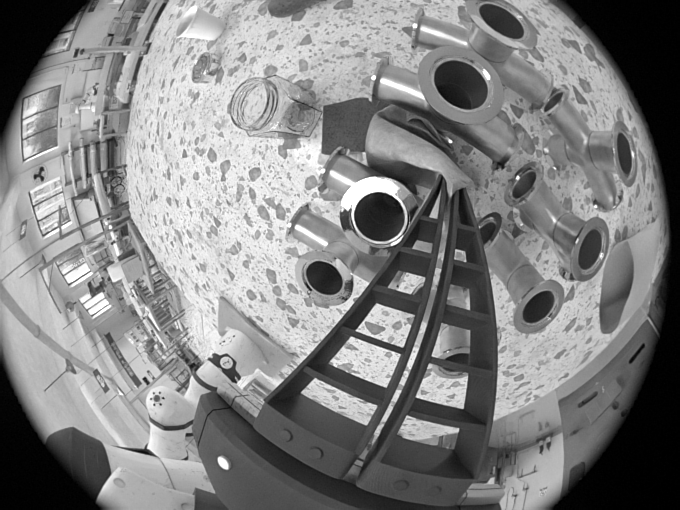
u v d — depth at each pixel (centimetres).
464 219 7.3
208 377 40.3
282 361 52.1
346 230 13.9
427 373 33.2
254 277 41.9
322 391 54.2
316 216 21.6
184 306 351.3
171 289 285.2
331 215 28.3
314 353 5.4
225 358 46.7
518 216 16.7
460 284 6.6
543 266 16.8
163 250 65.4
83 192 262.3
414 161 9.9
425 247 11.2
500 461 148.4
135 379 522.8
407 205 11.5
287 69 21.0
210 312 64.1
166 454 17.0
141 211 66.0
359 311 6.4
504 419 128.4
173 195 45.7
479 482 94.4
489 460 137.4
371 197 20.0
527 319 10.5
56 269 222.1
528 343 20.9
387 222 18.0
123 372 498.8
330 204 27.7
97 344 411.8
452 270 5.6
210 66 22.4
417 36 8.9
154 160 45.2
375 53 16.2
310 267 18.1
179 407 27.4
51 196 151.4
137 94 39.2
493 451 156.6
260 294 43.6
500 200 17.7
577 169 9.6
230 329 57.6
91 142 211.3
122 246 218.5
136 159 53.0
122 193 350.3
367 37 15.2
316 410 5.7
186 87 29.0
